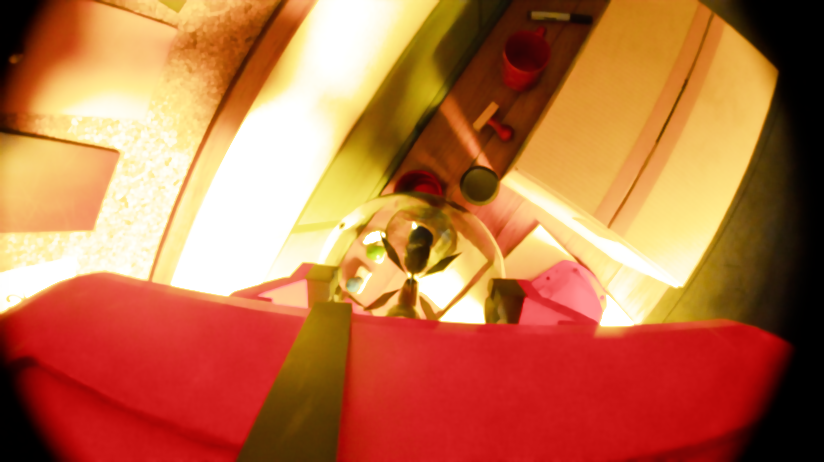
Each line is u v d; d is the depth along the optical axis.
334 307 0.066
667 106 0.313
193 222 0.205
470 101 0.595
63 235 0.120
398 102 0.445
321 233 0.513
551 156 0.357
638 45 0.316
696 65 0.295
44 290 0.054
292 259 0.473
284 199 0.344
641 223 0.333
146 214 0.169
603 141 0.339
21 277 0.102
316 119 0.301
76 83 0.089
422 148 0.624
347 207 0.544
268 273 0.428
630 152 0.331
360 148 0.437
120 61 0.102
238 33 0.150
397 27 0.309
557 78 0.549
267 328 0.057
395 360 0.052
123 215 0.152
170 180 0.172
